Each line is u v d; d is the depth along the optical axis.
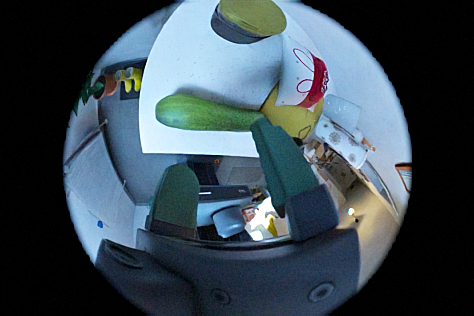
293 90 0.111
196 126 0.104
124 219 0.623
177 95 0.078
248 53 0.084
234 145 0.201
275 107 0.170
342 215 1.876
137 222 0.892
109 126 0.348
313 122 0.251
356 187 2.288
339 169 4.282
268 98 0.151
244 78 0.115
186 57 0.064
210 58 0.077
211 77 0.099
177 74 0.077
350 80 0.081
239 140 0.197
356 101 0.131
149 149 0.125
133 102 0.416
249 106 0.154
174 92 0.092
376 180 0.465
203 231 0.452
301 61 0.070
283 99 0.128
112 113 0.310
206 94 0.115
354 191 2.257
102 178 0.305
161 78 0.069
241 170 1.665
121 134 0.497
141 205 1.136
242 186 0.460
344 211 1.954
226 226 0.345
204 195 0.327
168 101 0.073
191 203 0.074
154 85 0.070
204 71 0.089
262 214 2.057
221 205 0.364
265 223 1.777
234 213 0.381
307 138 0.303
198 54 0.067
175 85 0.086
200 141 0.164
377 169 0.255
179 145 0.150
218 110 0.107
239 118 0.124
